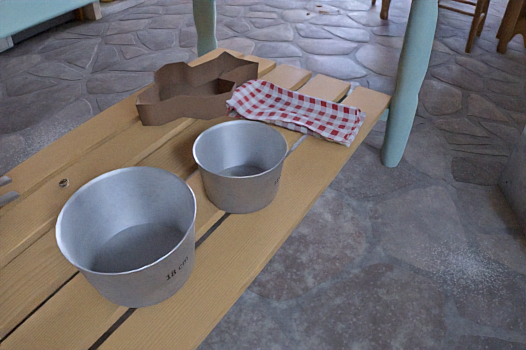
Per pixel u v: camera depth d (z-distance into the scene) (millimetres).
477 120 1235
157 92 874
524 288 711
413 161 1049
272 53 1620
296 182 690
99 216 552
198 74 954
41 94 1378
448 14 2265
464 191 953
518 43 1942
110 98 1328
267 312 700
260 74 1043
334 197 940
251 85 911
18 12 89
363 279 753
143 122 823
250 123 671
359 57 1606
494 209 900
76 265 412
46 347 433
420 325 666
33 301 488
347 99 924
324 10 2151
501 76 1539
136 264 543
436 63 1598
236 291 516
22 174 703
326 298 721
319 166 725
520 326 643
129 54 1645
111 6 2157
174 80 982
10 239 571
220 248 574
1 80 1513
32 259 543
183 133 808
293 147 1095
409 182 981
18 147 1103
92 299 496
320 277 759
